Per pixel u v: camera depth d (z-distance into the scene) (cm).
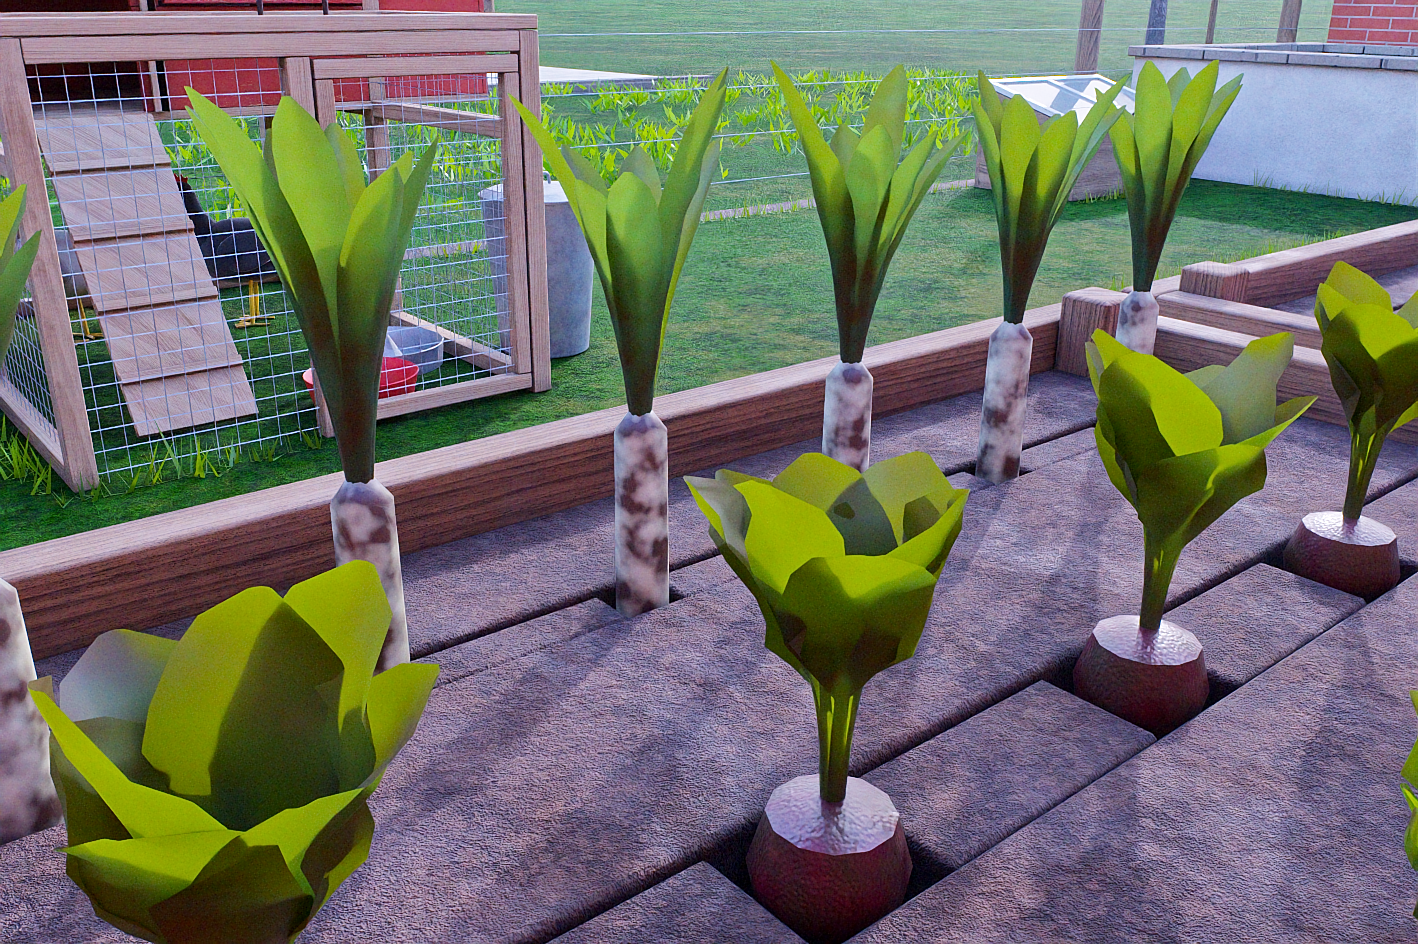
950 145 70.9
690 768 53.4
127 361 242.5
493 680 60.1
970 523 78.6
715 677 60.6
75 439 212.5
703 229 465.2
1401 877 47.0
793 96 67.4
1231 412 57.3
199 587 66.1
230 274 316.5
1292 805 51.2
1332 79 556.1
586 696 58.8
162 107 269.3
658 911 45.4
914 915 44.9
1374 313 64.5
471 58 239.0
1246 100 588.9
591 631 65.7
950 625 65.8
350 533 55.4
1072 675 63.9
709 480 43.5
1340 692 59.7
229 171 47.9
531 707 57.9
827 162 67.1
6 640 46.7
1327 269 143.1
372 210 48.3
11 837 49.1
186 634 32.5
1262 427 54.7
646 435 64.6
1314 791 52.1
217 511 67.7
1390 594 69.7
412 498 73.0
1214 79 83.8
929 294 366.5
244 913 28.8
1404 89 533.8
